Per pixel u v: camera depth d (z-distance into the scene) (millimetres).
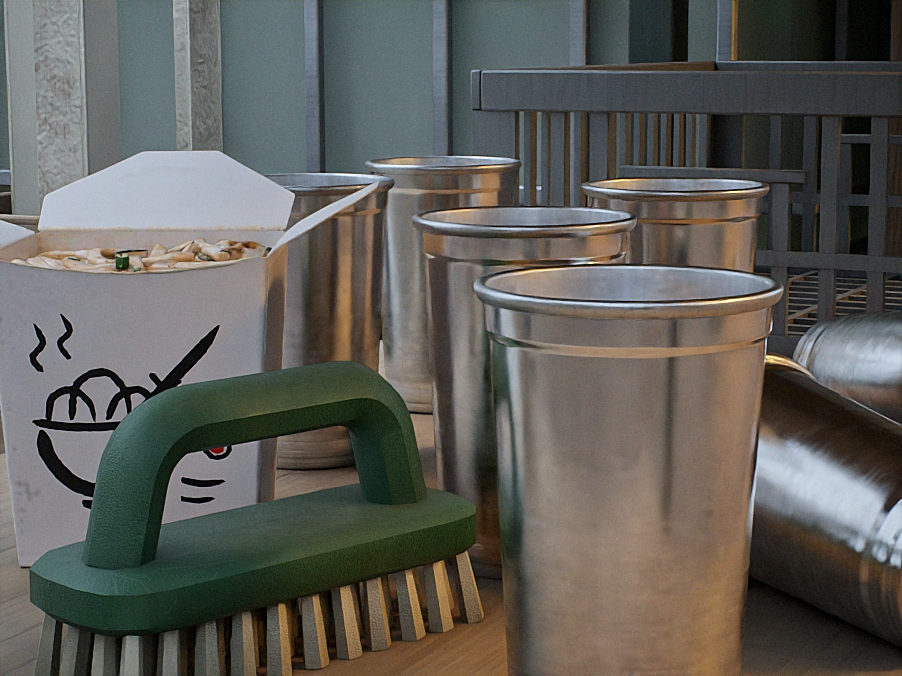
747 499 495
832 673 581
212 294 675
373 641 604
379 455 621
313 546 580
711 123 1487
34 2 1578
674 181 866
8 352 682
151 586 540
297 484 830
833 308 1061
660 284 538
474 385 669
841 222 1455
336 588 595
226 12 1950
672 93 1085
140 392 683
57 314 676
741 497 491
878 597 581
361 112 1899
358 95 1897
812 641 612
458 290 666
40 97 1589
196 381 682
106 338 677
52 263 724
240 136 1964
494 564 681
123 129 2026
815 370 884
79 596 542
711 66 1478
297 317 840
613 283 540
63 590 547
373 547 594
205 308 676
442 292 672
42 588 556
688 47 1742
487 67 1832
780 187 1066
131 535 553
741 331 477
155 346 678
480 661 594
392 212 968
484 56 1832
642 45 1593
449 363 675
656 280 538
